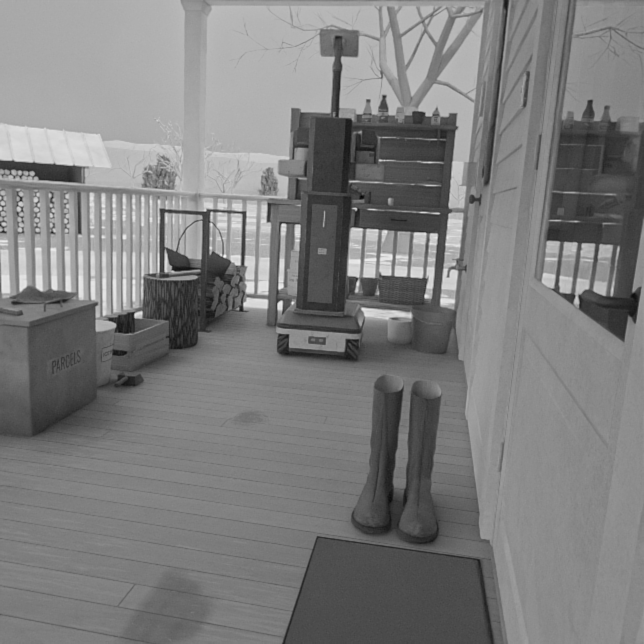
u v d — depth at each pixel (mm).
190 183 4805
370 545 1610
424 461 1748
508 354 1579
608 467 706
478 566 1548
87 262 3462
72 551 1517
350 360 3516
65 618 1280
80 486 1848
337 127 3267
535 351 1287
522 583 1183
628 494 556
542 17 1429
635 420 555
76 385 2455
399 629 1297
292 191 4592
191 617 1305
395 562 1540
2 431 2202
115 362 3051
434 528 1660
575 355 911
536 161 1442
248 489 1890
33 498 1762
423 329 3780
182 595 1374
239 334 4017
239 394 2795
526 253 1490
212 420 2452
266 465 2067
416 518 1663
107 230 3669
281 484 1936
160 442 2207
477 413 2236
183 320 3533
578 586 802
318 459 2140
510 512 1404
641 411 542
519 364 1461
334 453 2199
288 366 3313
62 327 2321
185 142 4755
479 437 2034
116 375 2974
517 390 1469
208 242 4780
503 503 1525
